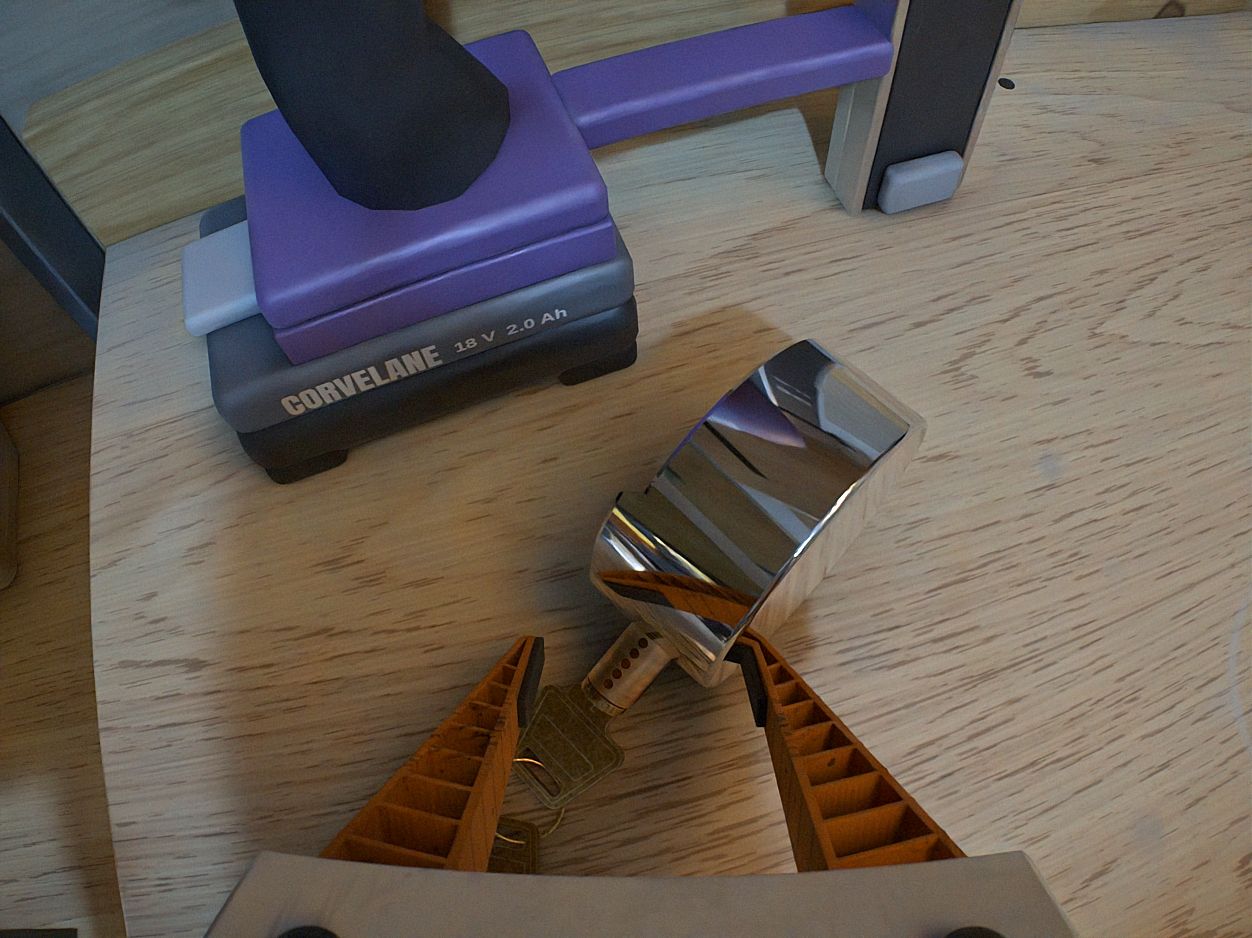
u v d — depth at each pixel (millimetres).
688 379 240
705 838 187
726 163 276
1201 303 240
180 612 220
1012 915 60
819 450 148
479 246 183
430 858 105
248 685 210
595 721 188
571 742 190
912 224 260
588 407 239
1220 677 189
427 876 70
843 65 199
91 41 227
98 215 269
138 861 189
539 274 198
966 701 195
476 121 175
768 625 179
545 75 199
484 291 197
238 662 213
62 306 321
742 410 153
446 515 227
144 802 196
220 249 206
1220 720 184
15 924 249
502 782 143
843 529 168
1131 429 223
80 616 305
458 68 169
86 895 255
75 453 340
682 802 191
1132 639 197
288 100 156
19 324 324
